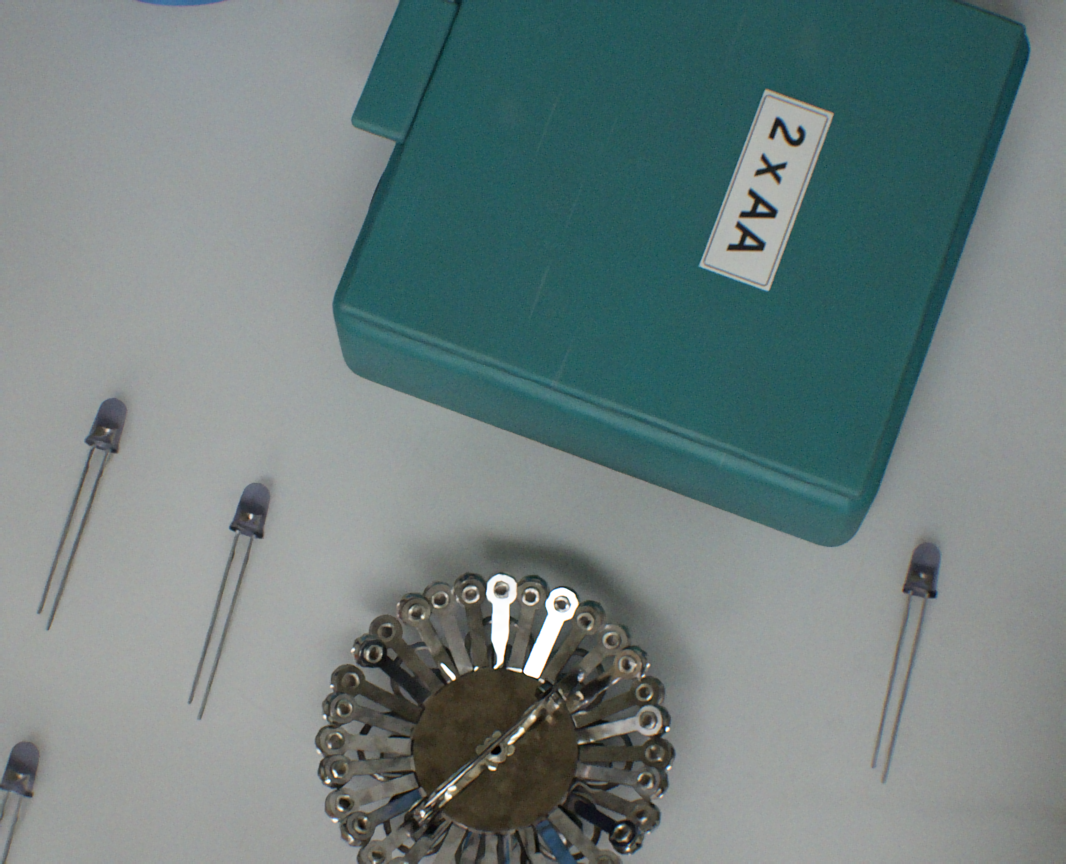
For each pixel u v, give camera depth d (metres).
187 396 0.491
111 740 0.480
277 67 0.502
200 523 0.486
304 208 0.497
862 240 0.458
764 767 0.475
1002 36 0.464
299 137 0.500
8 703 0.482
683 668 0.479
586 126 0.463
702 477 0.465
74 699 0.481
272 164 0.499
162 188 0.499
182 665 0.482
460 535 0.484
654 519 0.484
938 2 0.465
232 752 0.479
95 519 0.487
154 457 0.489
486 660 0.466
